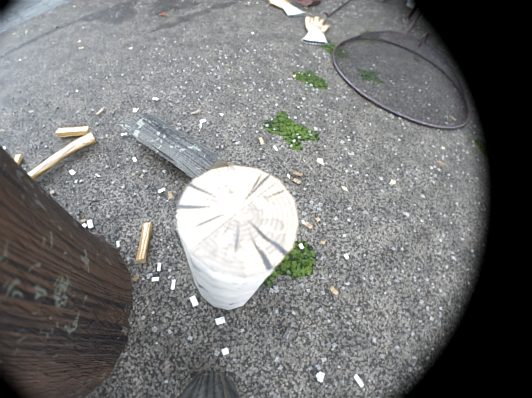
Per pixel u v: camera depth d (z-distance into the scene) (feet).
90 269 1.202
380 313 1.583
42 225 0.865
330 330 1.545
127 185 2.179
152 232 1.936
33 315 0.746
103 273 1.357
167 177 2.222
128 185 2.179
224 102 2.770
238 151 2.380
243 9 4.200
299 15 4.058
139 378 1.410
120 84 2.989
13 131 2.601
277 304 1.645
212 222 0.880
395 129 2.542
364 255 1.808
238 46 3.430
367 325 1.548
